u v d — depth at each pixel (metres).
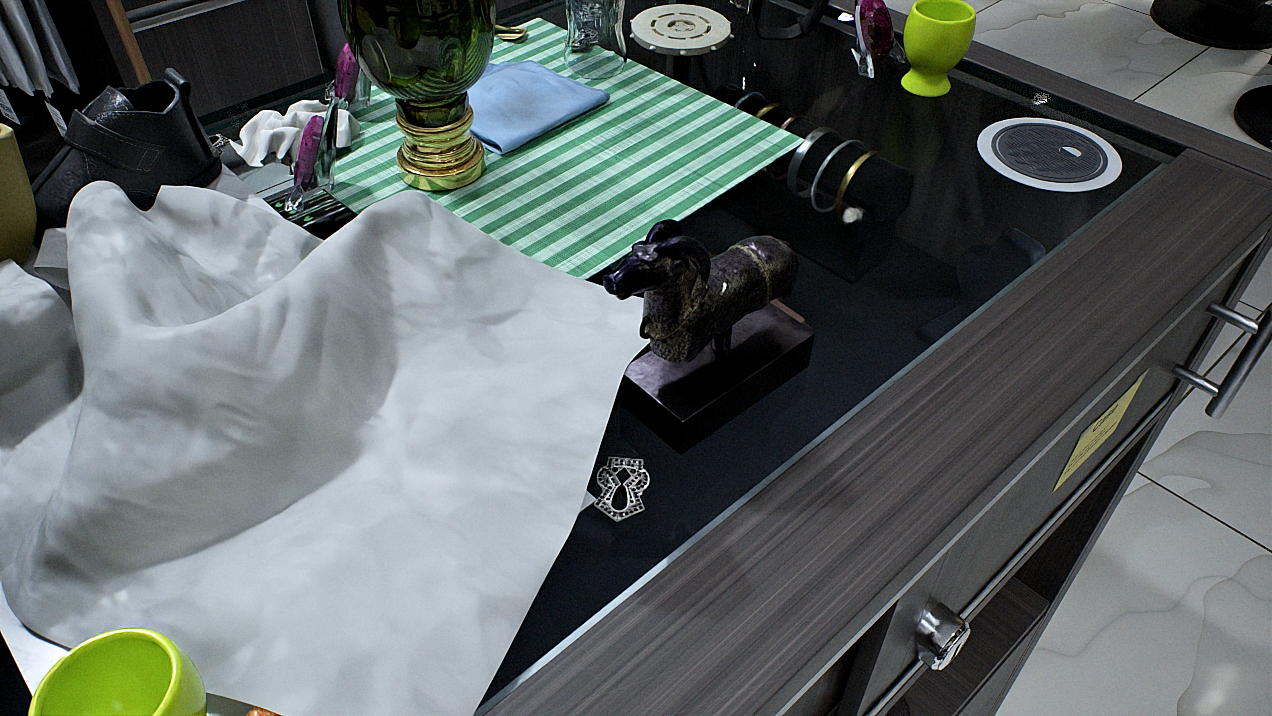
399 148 0.669
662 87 0.764
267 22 2.216
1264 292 2.080
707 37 0.816
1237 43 2.898
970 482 0.474
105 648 0.344
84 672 0.345
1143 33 2.995
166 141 0.615
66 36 2.275
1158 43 2.945
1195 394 1.854
